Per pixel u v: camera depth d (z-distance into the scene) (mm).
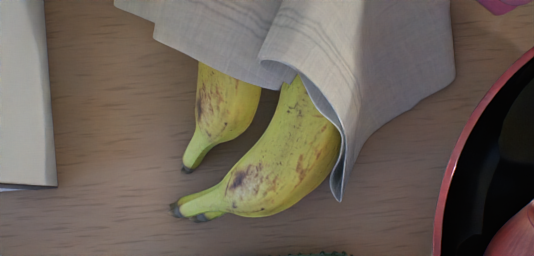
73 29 539
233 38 471
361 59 488
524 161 508
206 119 496
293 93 482
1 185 426
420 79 531
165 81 538
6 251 532
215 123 493
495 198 502
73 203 533
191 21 473
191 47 477
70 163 535
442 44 526
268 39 460
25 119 470
